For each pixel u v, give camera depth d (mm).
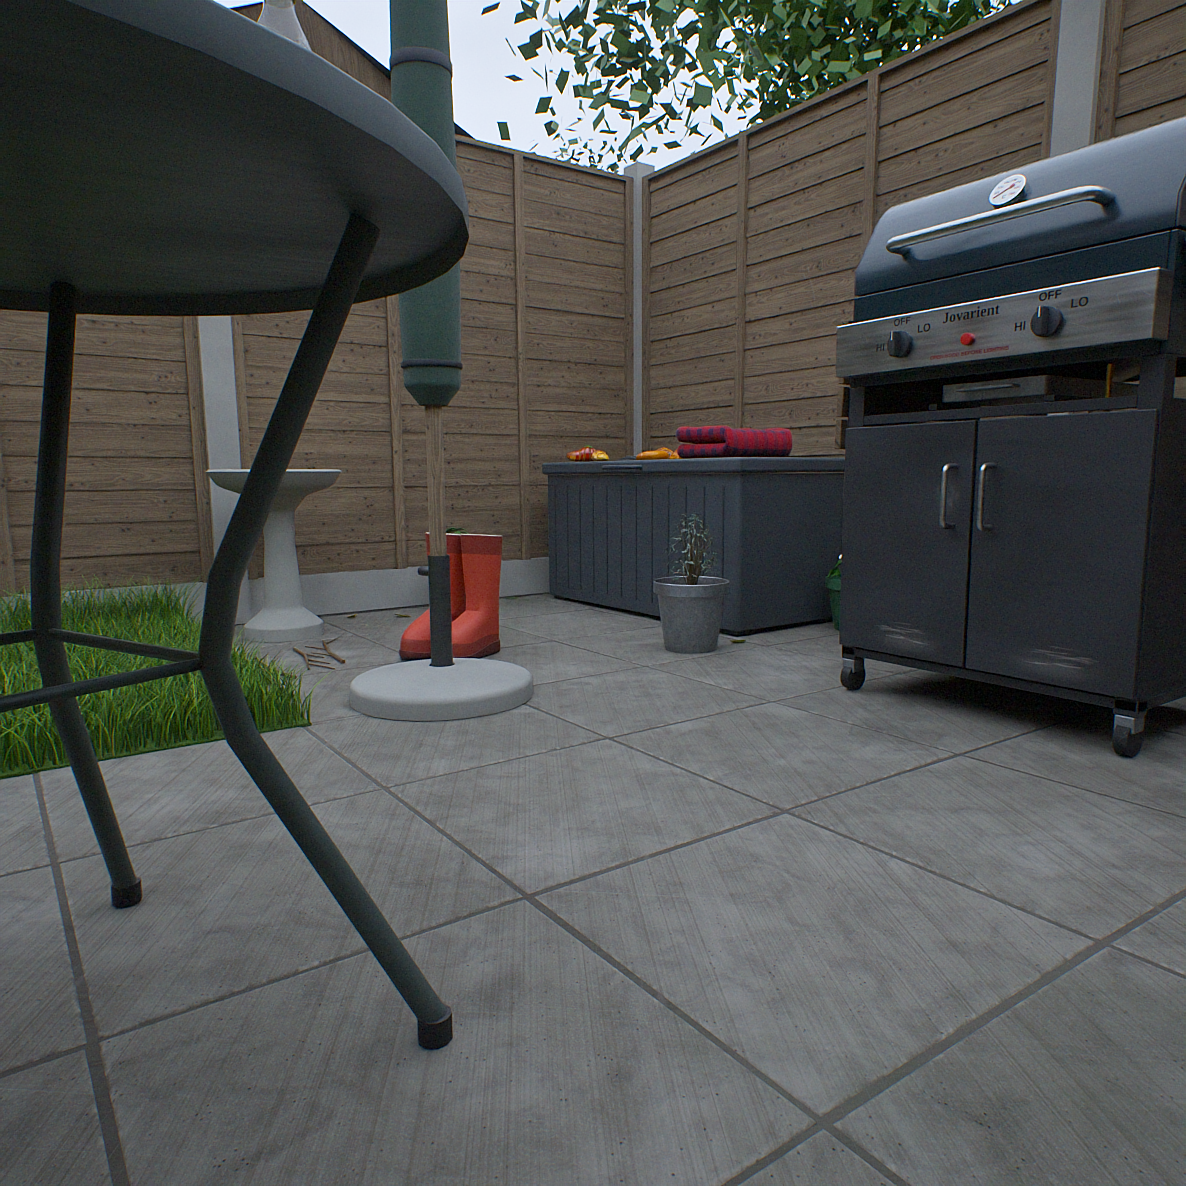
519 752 1608
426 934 976
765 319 3330
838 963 914
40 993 877
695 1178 639
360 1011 838
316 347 686
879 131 2864
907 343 1767
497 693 1876
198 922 1009
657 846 1200
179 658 726
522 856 1172
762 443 2926
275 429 688
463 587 2528
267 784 721
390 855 1178
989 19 2526
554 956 929
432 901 1050
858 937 965
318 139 536
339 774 1498
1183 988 872
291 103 487
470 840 1225
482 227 3457
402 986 770
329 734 1736
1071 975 893
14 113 489
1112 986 875
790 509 2800
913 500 1846
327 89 448
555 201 3632
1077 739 1675
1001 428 1678
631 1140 674
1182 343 1482
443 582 1969
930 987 872
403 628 2930
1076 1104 714
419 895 1065
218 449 2941
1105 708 1895
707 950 940
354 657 2467
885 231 1926
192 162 564
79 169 569
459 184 612
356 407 3240
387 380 3297
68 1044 798
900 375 1863
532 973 898
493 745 1652
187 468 2932
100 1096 735
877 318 1898
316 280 922
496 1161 656
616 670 2282
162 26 376
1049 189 1632
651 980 886
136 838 1244
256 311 1006
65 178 584
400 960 768
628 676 2210
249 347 3004
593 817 1302
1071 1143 673
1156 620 1551
